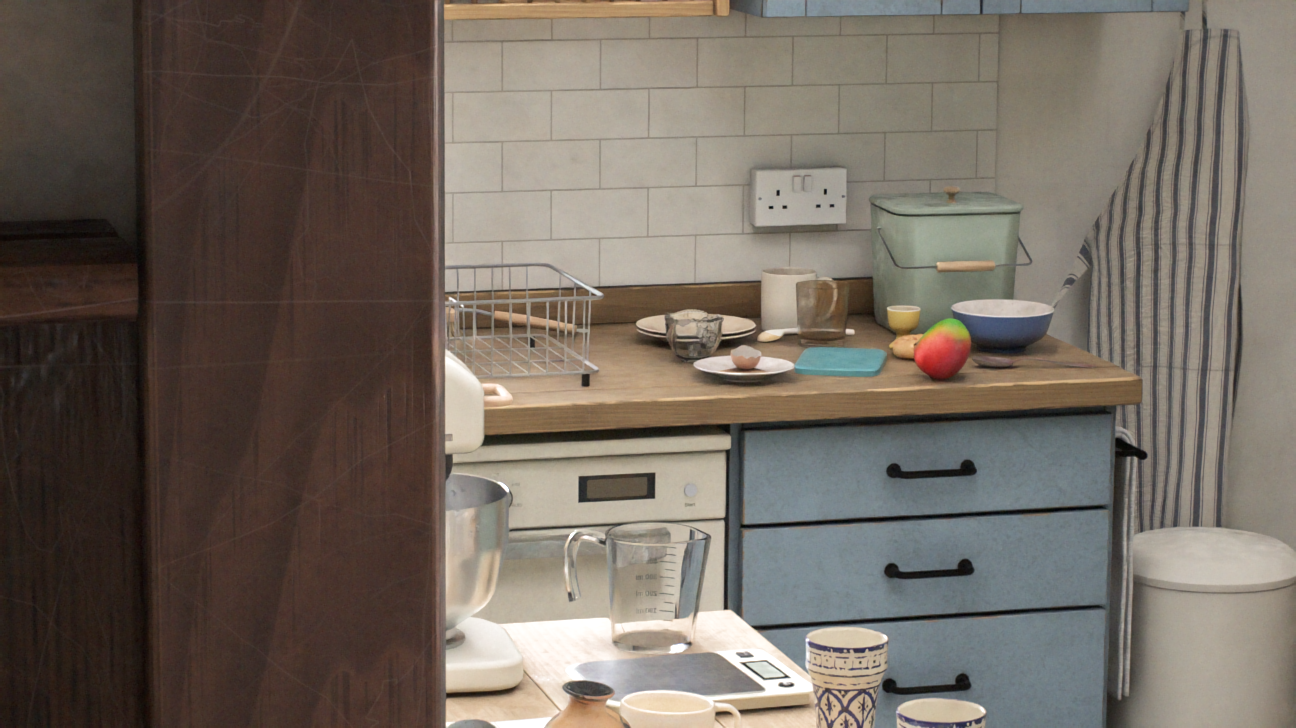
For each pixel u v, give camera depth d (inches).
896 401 197.79
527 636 151.57
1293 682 213.72
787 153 219.27
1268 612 210.80
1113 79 224.65
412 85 42.54
